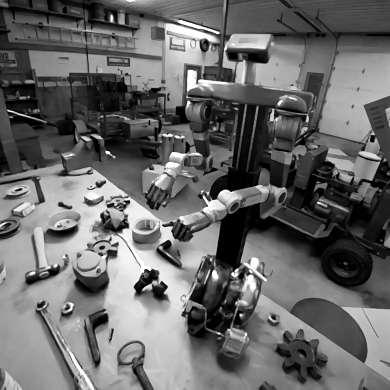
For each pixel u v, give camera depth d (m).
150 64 8.097
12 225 0.787
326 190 2.022
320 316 0.873
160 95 8.276
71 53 6.080
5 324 0.487
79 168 1.307
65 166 1.269
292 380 0.439
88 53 6.417
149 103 8.748
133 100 4.043
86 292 0.602
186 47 8.941
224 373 0.449
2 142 1.267
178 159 0.917
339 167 4.688
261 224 2.537
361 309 1.559
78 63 6.329
